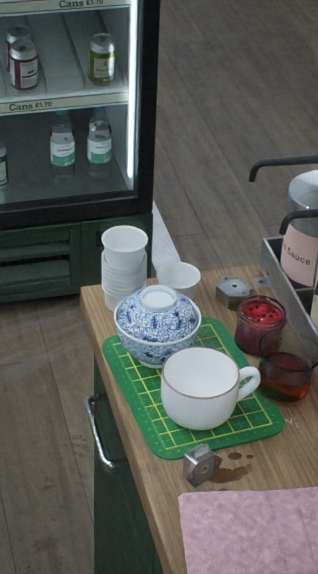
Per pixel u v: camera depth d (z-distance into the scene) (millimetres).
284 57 4241
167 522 1296
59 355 2878
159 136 3754
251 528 1271
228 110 3908
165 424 1415
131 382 1474
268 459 1378
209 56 4228
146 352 1443
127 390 1461
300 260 1570
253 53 4259
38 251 2891
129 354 1517
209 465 1333
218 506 1295
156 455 1376
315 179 1567
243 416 1430
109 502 1736
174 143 3722
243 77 4104
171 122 3830
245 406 1445
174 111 3890
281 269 1596
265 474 1359
